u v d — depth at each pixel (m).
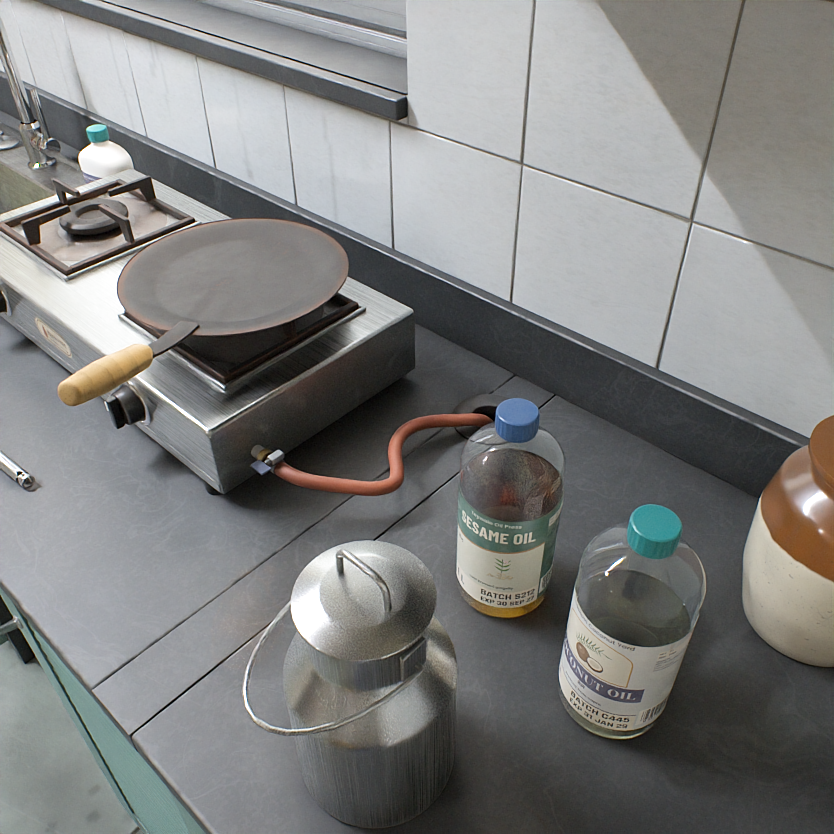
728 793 0.612
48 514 0.842
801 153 0.661
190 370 0.857
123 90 1.383
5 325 1.116
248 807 0.608
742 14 0.641
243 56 1.080
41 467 0.897
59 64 1.501
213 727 0.658
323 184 1.125
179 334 0.796
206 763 0.635
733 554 0.790
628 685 0.588
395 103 0.928
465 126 0.895
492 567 0.687
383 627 0.484
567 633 0.626
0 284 1.027
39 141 1.461
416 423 0.898
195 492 0.864
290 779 0.624
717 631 0.722
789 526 0.625
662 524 0.534
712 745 0.641
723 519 0.825
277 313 0.846
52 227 1.112
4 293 1.030
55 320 0.941
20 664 1.671
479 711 0.666
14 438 0.935
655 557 0.535
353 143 1.039
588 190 0.824
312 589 0.507
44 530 0.825
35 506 0.851
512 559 0.675
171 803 0.875
